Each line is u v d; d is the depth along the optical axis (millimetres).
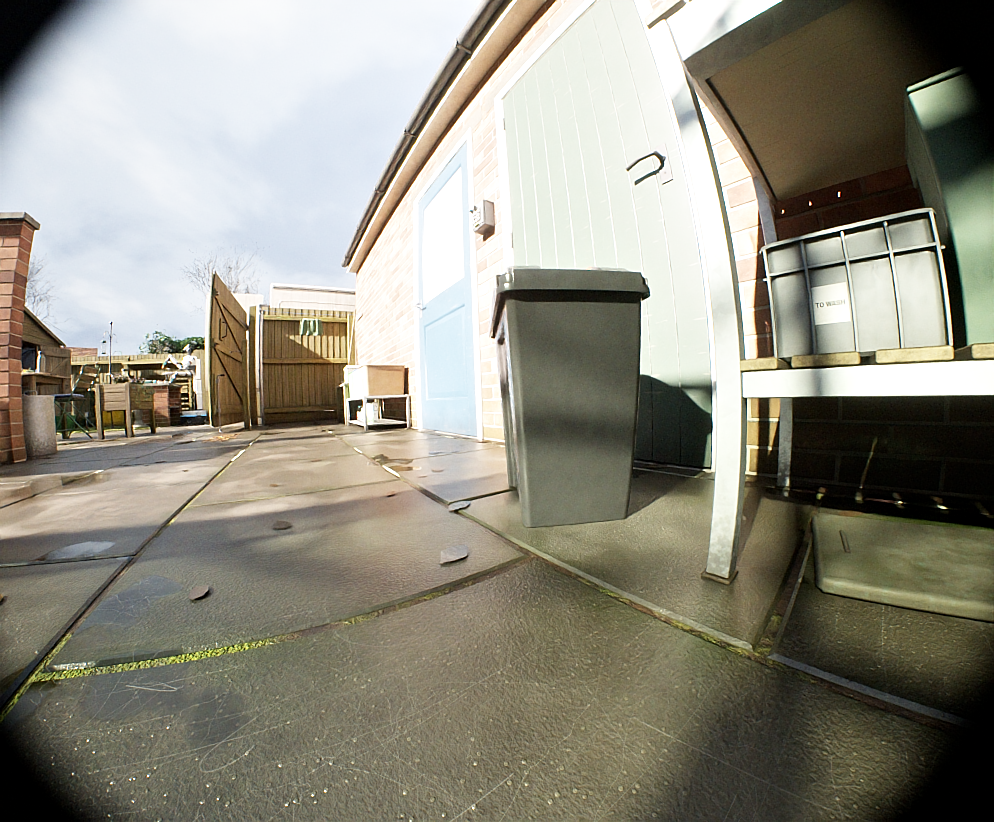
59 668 147
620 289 495
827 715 128
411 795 130
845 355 219
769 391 284
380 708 195
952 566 183
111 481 800
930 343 187
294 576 386
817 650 185
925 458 403
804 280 287
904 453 438
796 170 436
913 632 156
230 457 1365
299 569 406
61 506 517
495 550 478
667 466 943
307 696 198
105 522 473
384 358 3543
